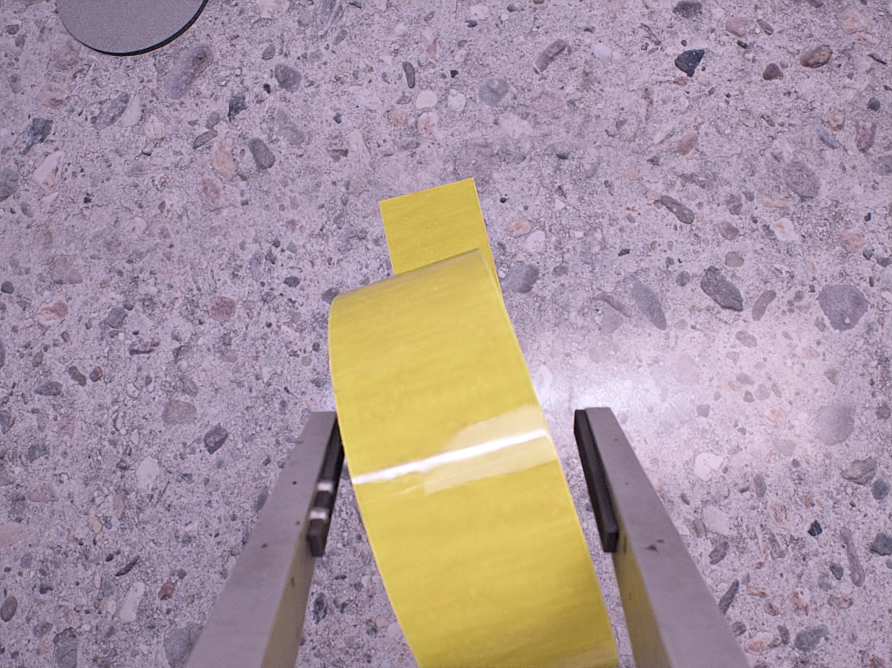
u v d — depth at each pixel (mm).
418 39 560
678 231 517
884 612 460
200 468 509
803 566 469
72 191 557
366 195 539
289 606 91
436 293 127
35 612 498
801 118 527
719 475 484
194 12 571
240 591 88
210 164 553
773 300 503
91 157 561
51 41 585
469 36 558
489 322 117
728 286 507
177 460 511
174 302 534
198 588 493
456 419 110
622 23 551
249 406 515
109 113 568
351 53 562
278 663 85
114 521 506
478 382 111
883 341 492
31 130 570
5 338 538
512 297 517
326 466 116
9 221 556
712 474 484
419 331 120
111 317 535
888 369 489
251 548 95
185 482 508
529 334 511
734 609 467
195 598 492
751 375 495
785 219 513
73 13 579
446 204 224
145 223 547
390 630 480
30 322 539
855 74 530
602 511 105
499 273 521
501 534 106
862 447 480
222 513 502
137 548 501
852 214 511
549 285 516
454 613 108
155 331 530
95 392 525
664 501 483
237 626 82
